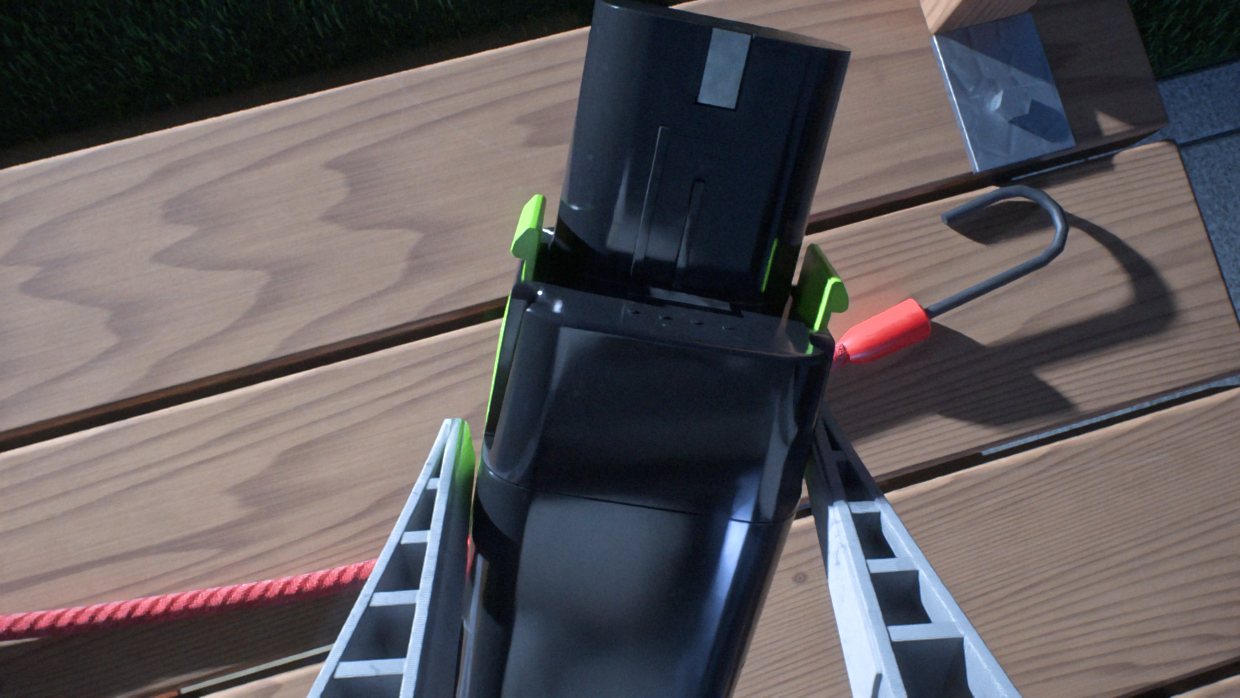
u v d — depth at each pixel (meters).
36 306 0.311
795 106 0.181
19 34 1.207
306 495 0.310
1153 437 0.330
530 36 1.249
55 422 0.308
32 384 0.308
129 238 0.316
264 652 0.303
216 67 1.218
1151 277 0.336
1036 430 0.328
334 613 0.306
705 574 0.196
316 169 0.322
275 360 0.314
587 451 0.183
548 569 0.195
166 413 0.310
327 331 0.316
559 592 0.197
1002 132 0.335
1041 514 0.324
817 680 0.313
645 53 0.176
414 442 0.314
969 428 0.326
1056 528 0.324
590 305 0.180
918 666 0.162
